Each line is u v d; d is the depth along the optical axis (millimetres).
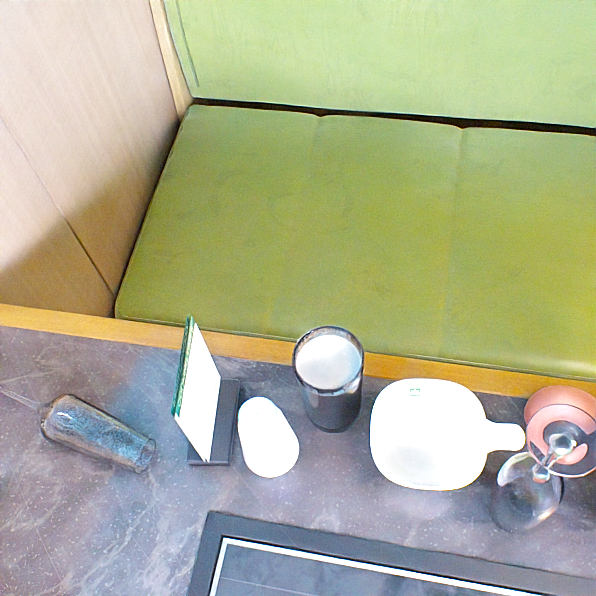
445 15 1215
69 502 745
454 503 713
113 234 1297
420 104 1394
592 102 1309
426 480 700
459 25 1224
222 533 714
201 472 750
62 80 1059
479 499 713
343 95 1408
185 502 735
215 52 1375
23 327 863
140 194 1396
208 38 1348
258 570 696
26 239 1016
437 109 1398
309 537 705
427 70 1314
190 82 1465
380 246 1259
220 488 740
